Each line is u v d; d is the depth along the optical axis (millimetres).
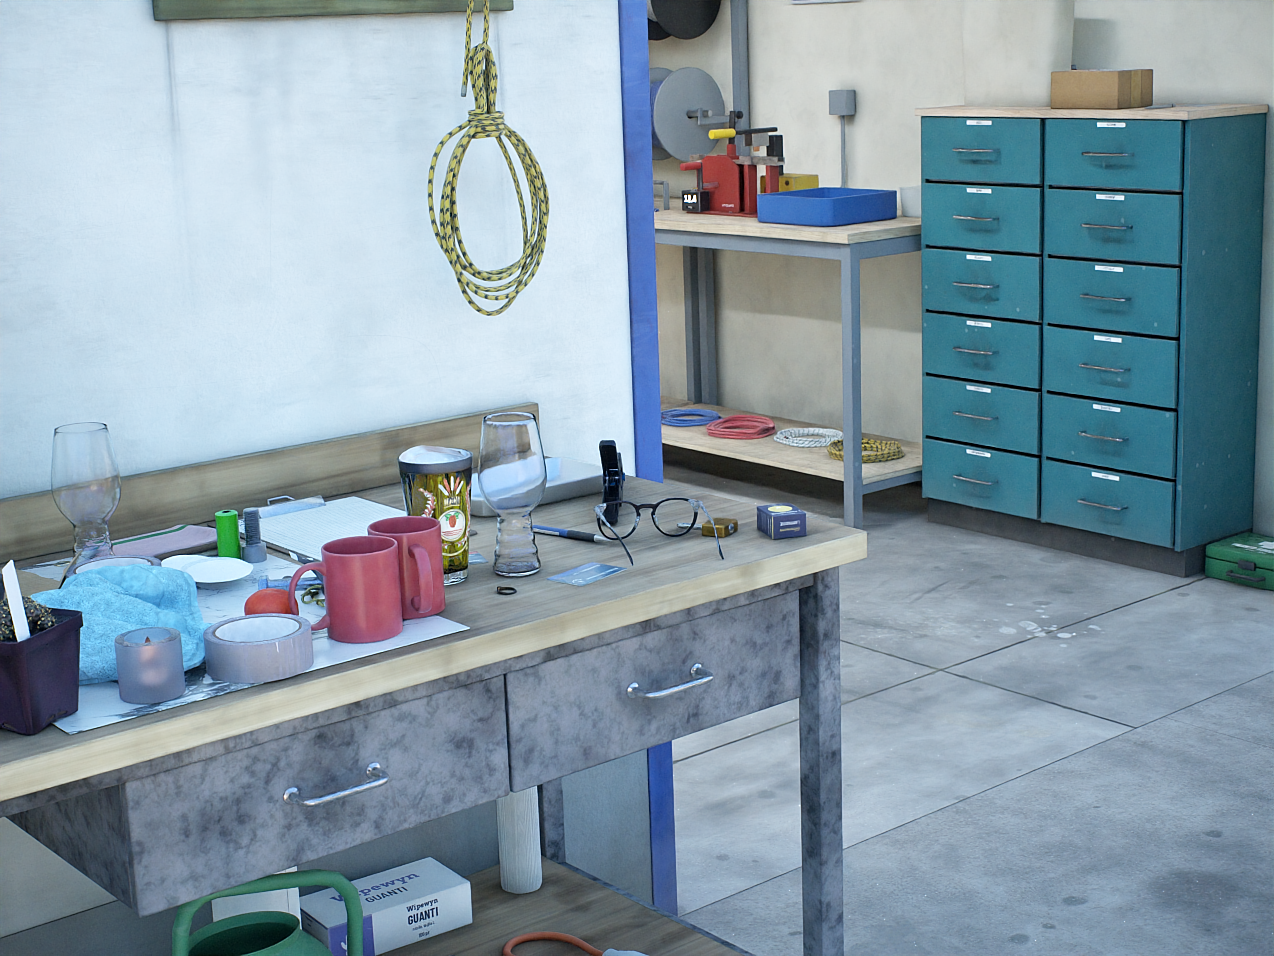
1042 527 5532
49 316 2432
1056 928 3214
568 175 2923
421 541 2104
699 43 6779
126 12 2437
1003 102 5476
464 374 2854
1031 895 3339
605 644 2225
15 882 2515
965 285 5503
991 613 4937
